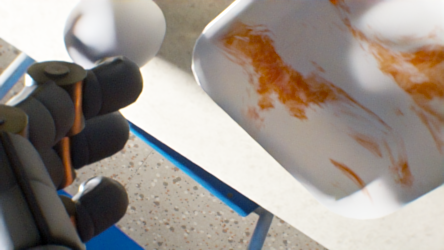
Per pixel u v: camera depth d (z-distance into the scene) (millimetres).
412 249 632
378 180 568
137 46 517
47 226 103
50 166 151
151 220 1579
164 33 533
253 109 550
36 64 148
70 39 526
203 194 1507
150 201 1550
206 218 1541
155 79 596
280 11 522
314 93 561
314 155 567
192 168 979
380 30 521
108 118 165
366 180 572
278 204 638
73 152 159
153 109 613
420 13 508
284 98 560
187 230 1571
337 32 529
